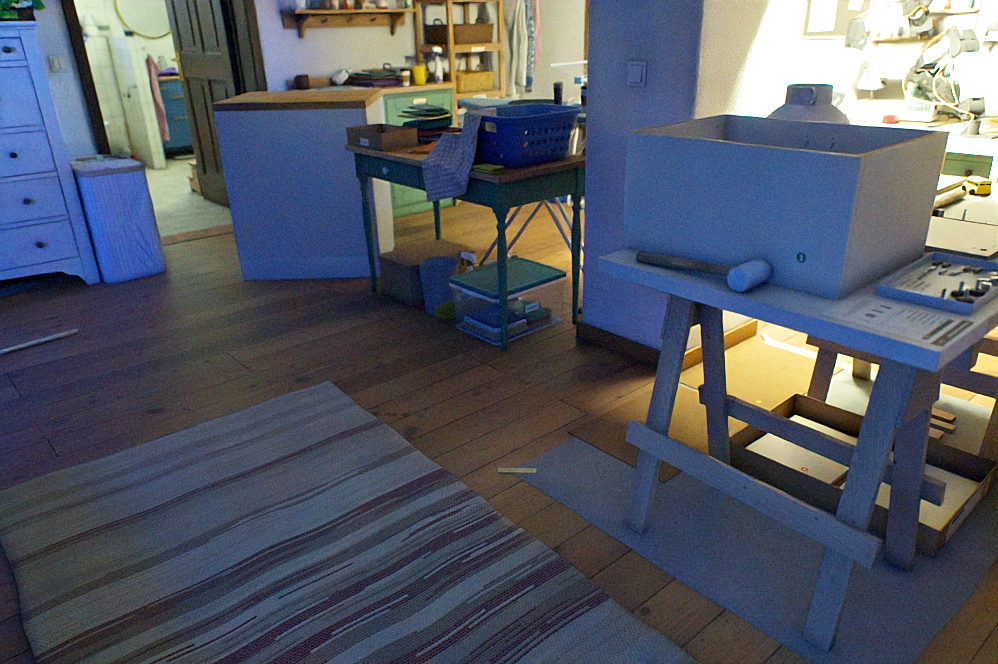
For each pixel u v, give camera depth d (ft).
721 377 6.645
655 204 5.723
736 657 5.300
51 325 11.506
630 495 7.066
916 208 5.261
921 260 5.340
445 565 6.217
